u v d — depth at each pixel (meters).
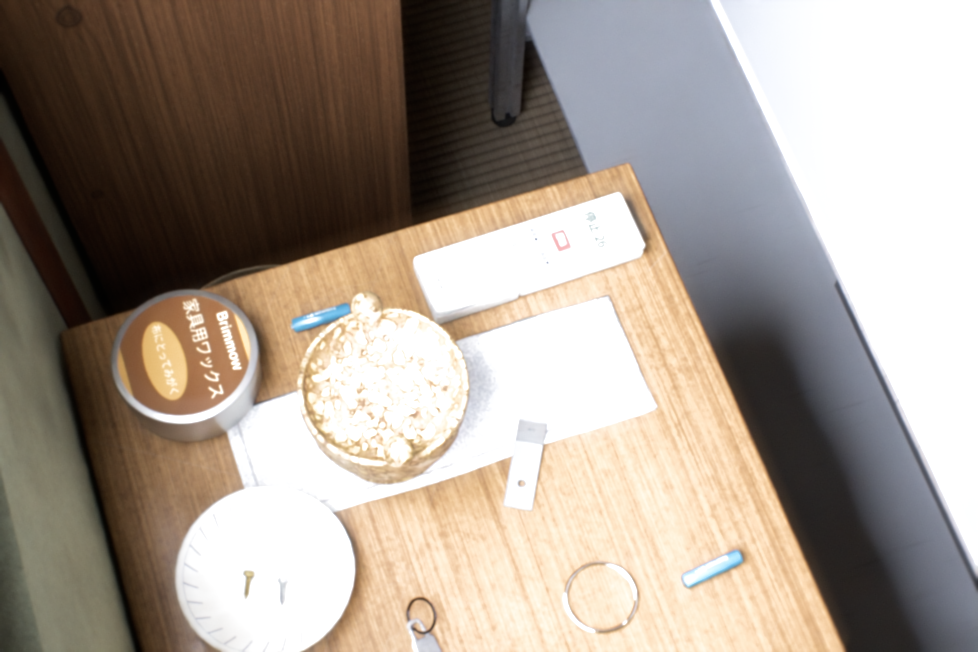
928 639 1.570
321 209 1.672
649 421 1.137
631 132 1.809
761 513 1.109
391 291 1.177
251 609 1.071
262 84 1.435
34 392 0.973
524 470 1.117
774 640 1.072
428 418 1.052
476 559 1.093
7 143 1.260
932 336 0.901
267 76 1.427
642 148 1.800
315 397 1.054
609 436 1.132
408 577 1.087
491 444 1.126
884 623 1.576
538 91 2.100
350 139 1.568
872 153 0.909
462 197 2.033
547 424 1.079
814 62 0.952
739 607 1.081
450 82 2.105
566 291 1.179
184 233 1.621
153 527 1.100
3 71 1.296
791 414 1.668
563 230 1.174
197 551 1.075
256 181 1.579
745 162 1.794
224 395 1.093
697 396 1.145
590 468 1.121
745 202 1.773
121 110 1.398
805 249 1.749
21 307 1.036
